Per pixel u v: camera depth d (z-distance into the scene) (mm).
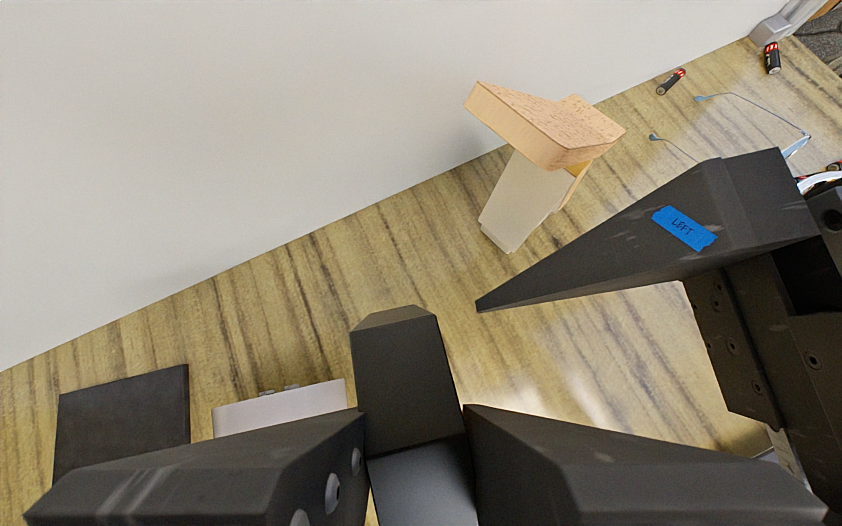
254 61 238
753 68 508
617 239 104
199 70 227
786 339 99
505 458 62
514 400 403
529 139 179
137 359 452
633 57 442
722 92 501
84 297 394
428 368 104
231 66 234
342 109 310
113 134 241
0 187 240
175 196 317
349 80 285
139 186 289
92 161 252
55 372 455
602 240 108
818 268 98
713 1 408
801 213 82
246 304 462
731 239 83
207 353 447
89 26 183
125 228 326
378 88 306
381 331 110
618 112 504
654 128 492
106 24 186
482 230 462
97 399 430
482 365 417
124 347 458
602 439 52
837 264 86
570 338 418
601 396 397
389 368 104
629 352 408
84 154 244
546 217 460
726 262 107
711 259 93
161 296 466
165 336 458
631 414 389
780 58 510
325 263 471
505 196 381
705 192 87
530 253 453
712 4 413
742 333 115
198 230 375
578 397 398
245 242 437
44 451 427
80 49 190
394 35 266
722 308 122
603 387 399
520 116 178
